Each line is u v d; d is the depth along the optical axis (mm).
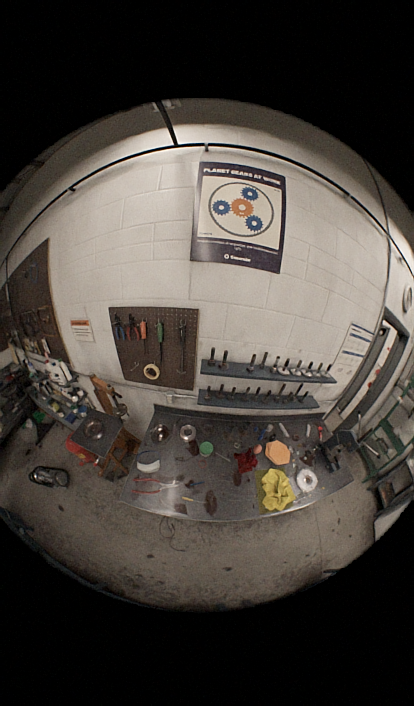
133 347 757
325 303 528
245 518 388
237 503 477
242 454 713
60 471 677
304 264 458
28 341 862
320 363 636
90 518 471
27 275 488
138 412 1147
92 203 332
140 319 665
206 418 1055
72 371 1005
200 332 700
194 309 617
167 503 467
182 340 666
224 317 648
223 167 250
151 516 721
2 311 691
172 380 853
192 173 285
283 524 566
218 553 395
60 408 1284
